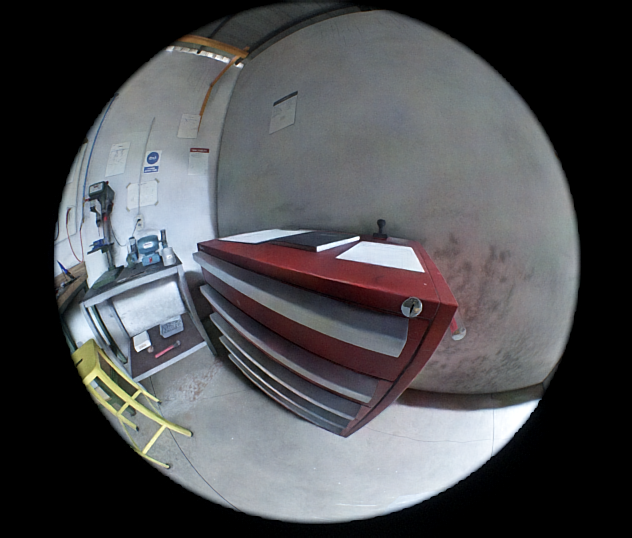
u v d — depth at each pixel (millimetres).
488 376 290
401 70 206
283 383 266
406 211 480
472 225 342
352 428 264
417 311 117
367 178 521
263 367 298
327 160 581
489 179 240
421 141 354
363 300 150
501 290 289
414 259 239
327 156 574
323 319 141
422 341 124
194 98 494
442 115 248
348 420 235
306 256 252
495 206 257
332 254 265
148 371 347
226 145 965
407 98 289
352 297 157
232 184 1005
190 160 835
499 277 294
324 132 539
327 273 180
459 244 391
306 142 601
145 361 392
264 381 353
